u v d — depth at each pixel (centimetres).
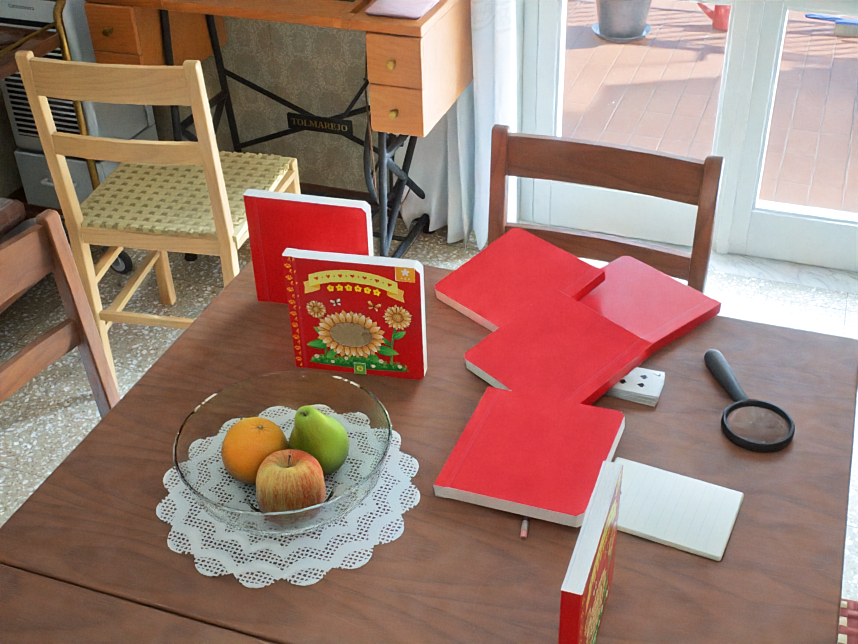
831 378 139.4
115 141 222.1
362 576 114.3
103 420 136.1
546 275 153.5
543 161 182.9
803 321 282.6
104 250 305.1
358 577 114.2
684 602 110.4
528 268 155.2
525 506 118.8
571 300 146.1
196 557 116.9
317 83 316.0
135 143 221.2
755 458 127.5
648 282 155.4
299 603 111.5
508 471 122.9
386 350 139.5
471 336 148.8
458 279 156.1
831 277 298.2
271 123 329.2
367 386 140.4
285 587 113.3
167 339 282.9
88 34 295.3
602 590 104.4
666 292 153.2
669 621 108.5
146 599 112.4
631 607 110.0
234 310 155.3
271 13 257.8
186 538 119.1
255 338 149.6
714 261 306.4
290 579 114.2
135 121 322.7
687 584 112.3
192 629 109.1
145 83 211.7
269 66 318.4
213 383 141.7
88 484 126.7
